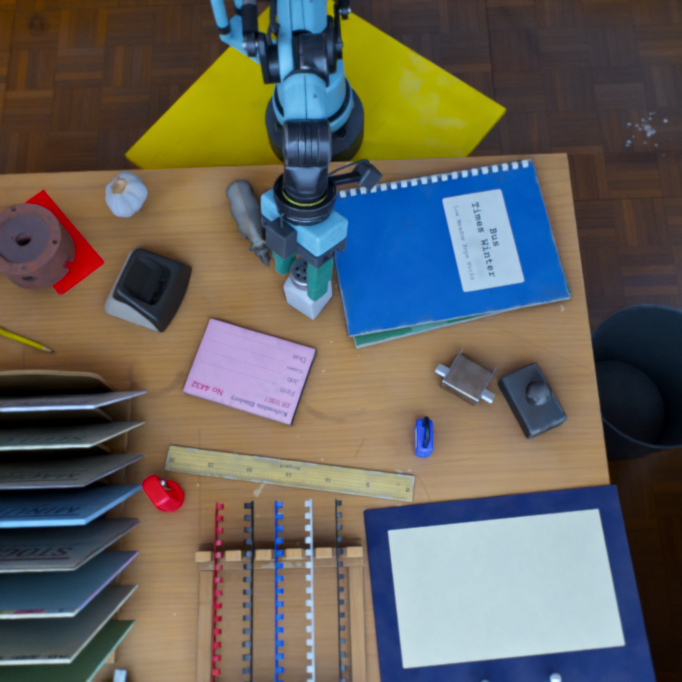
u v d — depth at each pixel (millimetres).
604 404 1716
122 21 2104
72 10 2119
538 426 982
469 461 1002
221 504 960
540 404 961
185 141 1304
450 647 932
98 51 2077
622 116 1977
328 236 880
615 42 2045
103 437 859
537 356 1042
